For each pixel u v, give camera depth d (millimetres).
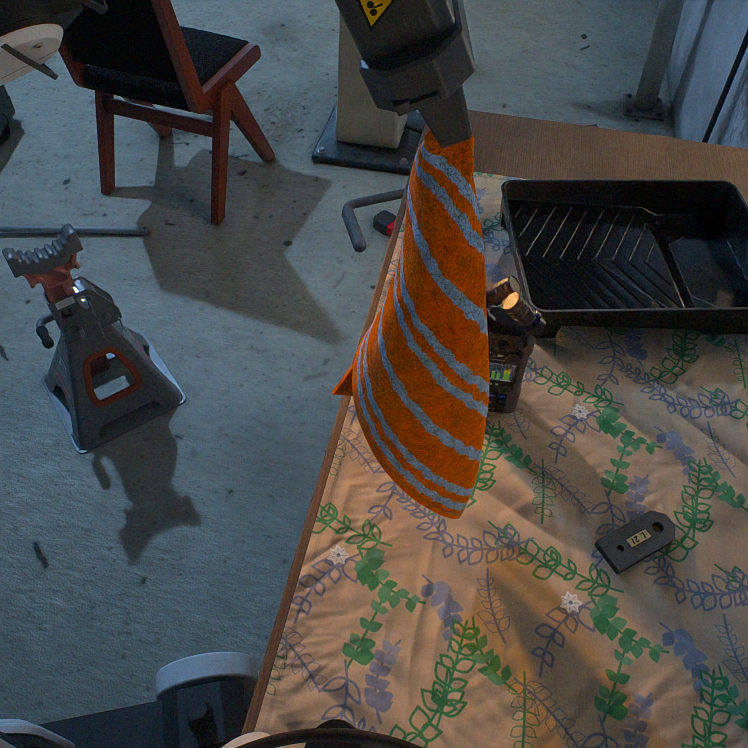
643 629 712
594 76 3042
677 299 980
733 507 798
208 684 1286
